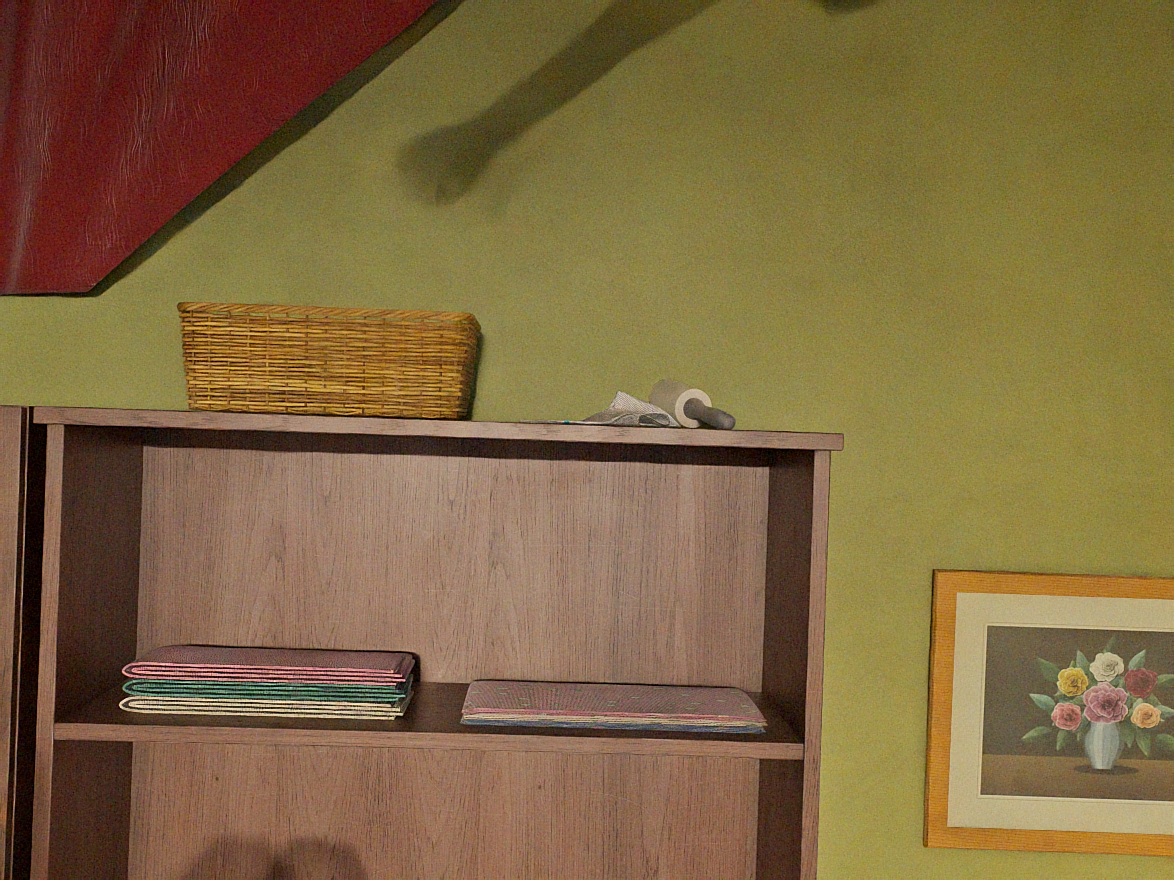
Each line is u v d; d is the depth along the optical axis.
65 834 1.844
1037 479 2.187
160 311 2.155
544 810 2.149
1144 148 2.188
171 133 2.047
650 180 2.171
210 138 2.040
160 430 2.133
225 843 2.138
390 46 2.161
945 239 2.182
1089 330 2.188
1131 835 2.179
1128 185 2.188
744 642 2.154
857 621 2.182
